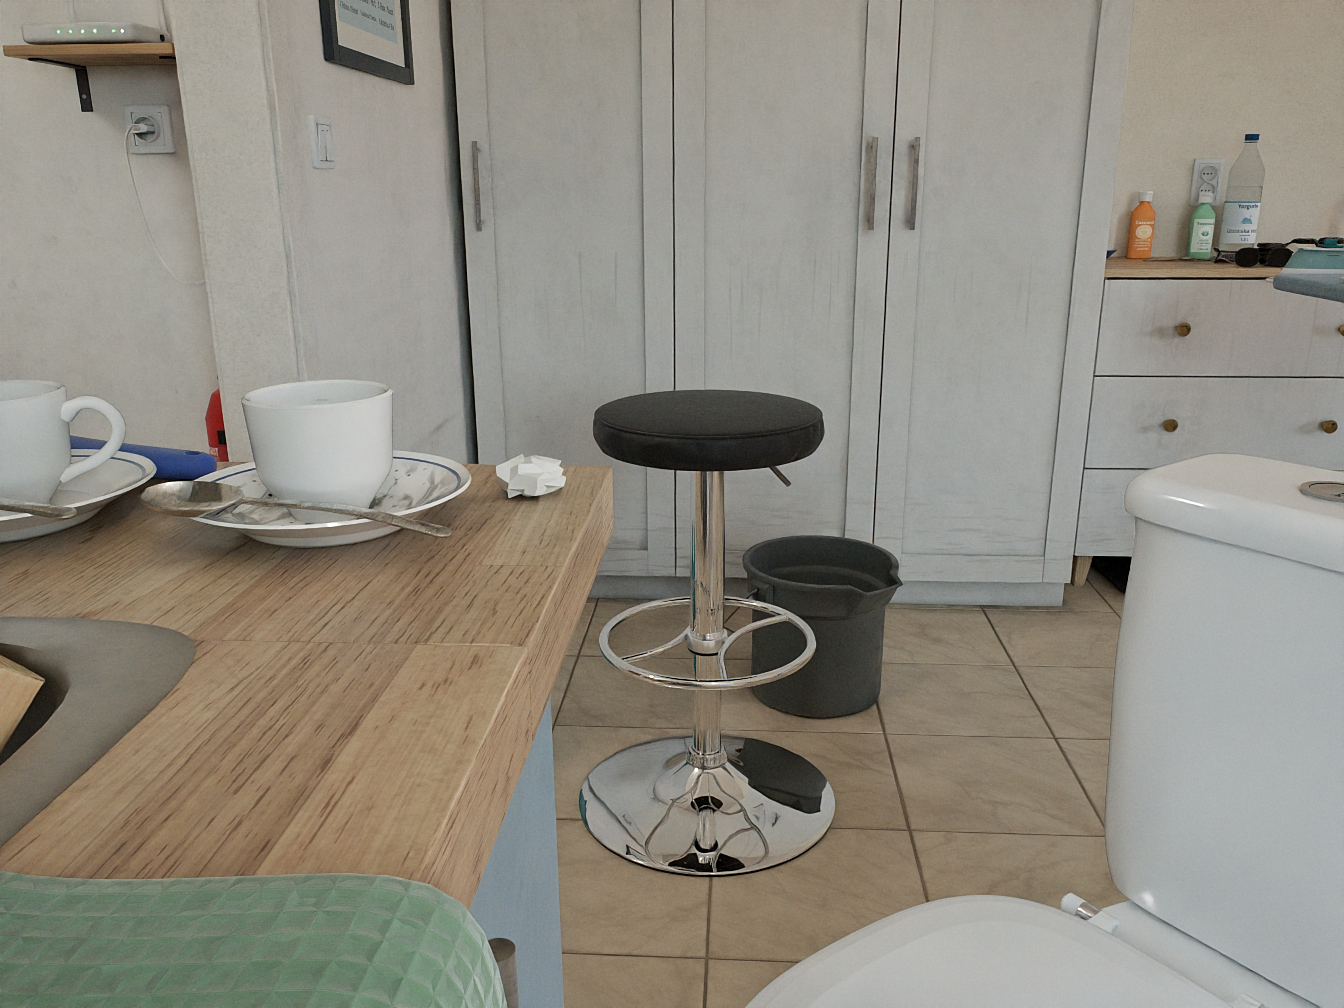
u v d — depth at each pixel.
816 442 1.628
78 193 1.917
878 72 2.372
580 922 1.590
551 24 2.393
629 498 2.708
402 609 0.399
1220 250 2.706
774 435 1.555
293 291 1.631
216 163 1.573
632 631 2.626
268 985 0.200
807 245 2.498
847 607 2.095
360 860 0.250
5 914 0.225
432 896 0.229
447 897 0.232
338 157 1.822
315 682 0.340
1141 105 2.906
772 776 1.919
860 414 2.599
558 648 0.428
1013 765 2.011
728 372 2.597
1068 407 2.562
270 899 0.225
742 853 1.723
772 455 1.557
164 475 0.571
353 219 1.896
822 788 1.913
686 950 1.531
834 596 2.089
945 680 2.357
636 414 1.642
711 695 1.823
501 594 0.413
